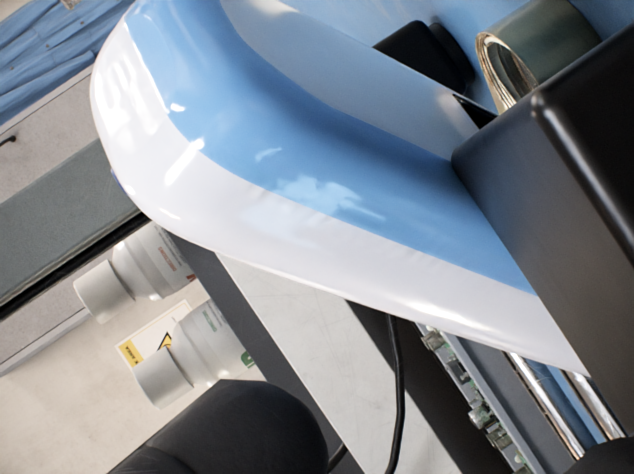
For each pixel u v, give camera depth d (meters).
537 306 0.194
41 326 3.740
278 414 0.119
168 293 1.039
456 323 0.191
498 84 0.240
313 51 0.172
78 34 4.166
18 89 4.117
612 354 0.151
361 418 0.805
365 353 0.806
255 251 0.166
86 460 4.201
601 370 0.164
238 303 1.007
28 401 4.196
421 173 0.169
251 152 0.155
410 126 0.174
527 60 0.217
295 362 0.804
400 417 0.769
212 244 0.164
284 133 0.155
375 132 0.165
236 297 1.007
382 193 0.166
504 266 0.185
